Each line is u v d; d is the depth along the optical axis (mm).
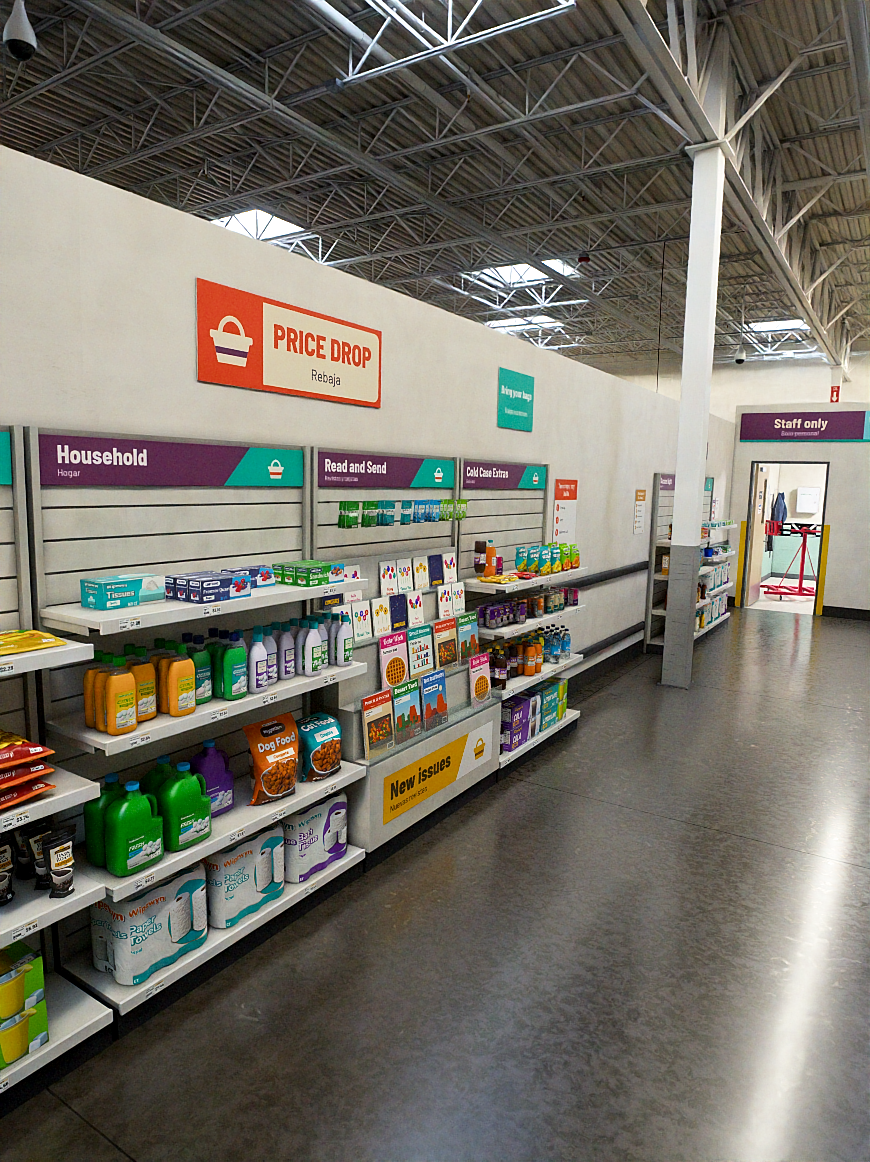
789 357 17506
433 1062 2174
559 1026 2332
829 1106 2025
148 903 2304
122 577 2318
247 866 2658
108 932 2300
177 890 2396
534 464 5020
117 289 2382
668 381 20536
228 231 2732
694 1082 2111
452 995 2468
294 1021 2327
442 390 4047
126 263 2399
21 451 2113
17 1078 1934
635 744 4933
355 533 3470
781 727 5340
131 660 2317
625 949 2735
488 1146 1892
